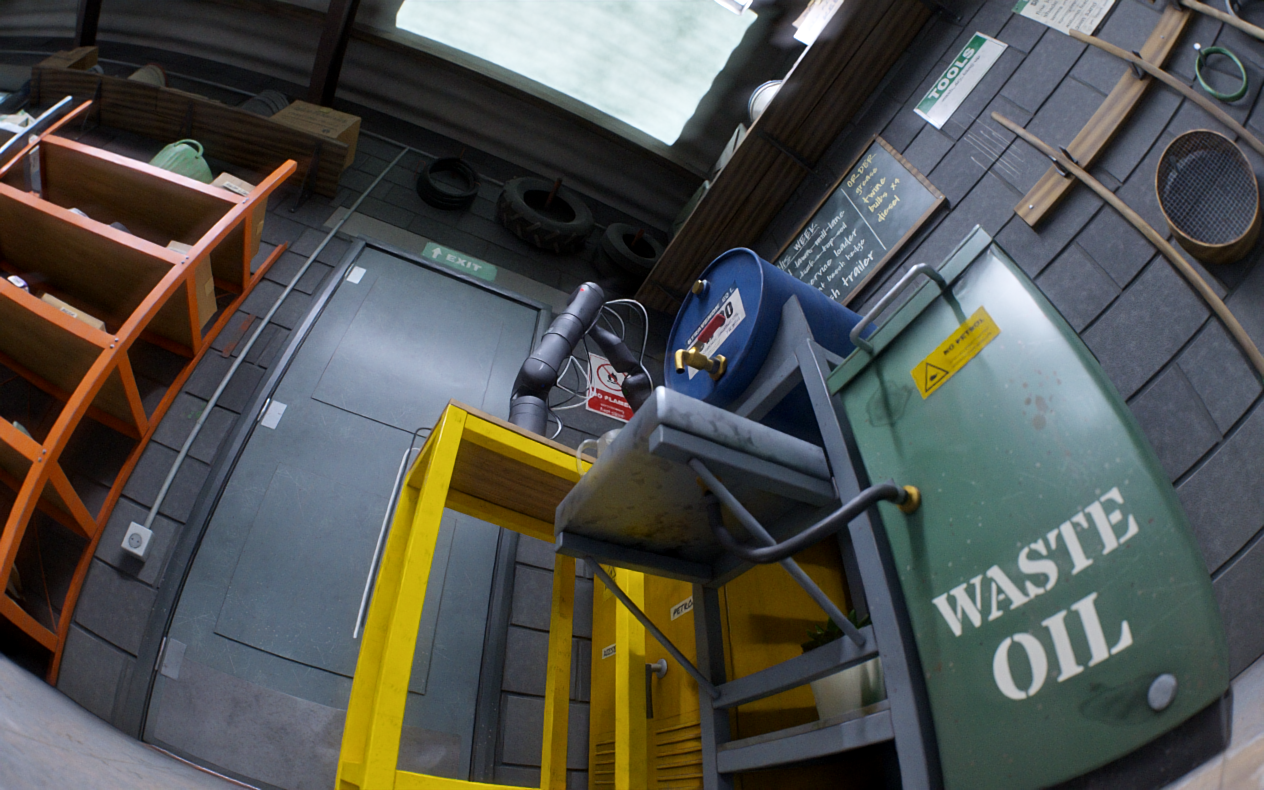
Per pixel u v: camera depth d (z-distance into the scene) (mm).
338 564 1252
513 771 1122
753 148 2016
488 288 2263
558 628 1063
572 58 2708
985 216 1173
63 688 590
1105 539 326
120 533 940
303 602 1138
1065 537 365
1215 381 526
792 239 2033
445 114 2913
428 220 2385
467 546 1489
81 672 659
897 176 1542
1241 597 357
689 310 1295
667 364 1295
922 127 1484
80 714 494
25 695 280
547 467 1001
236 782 772
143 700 735
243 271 1487
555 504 1167
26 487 558
